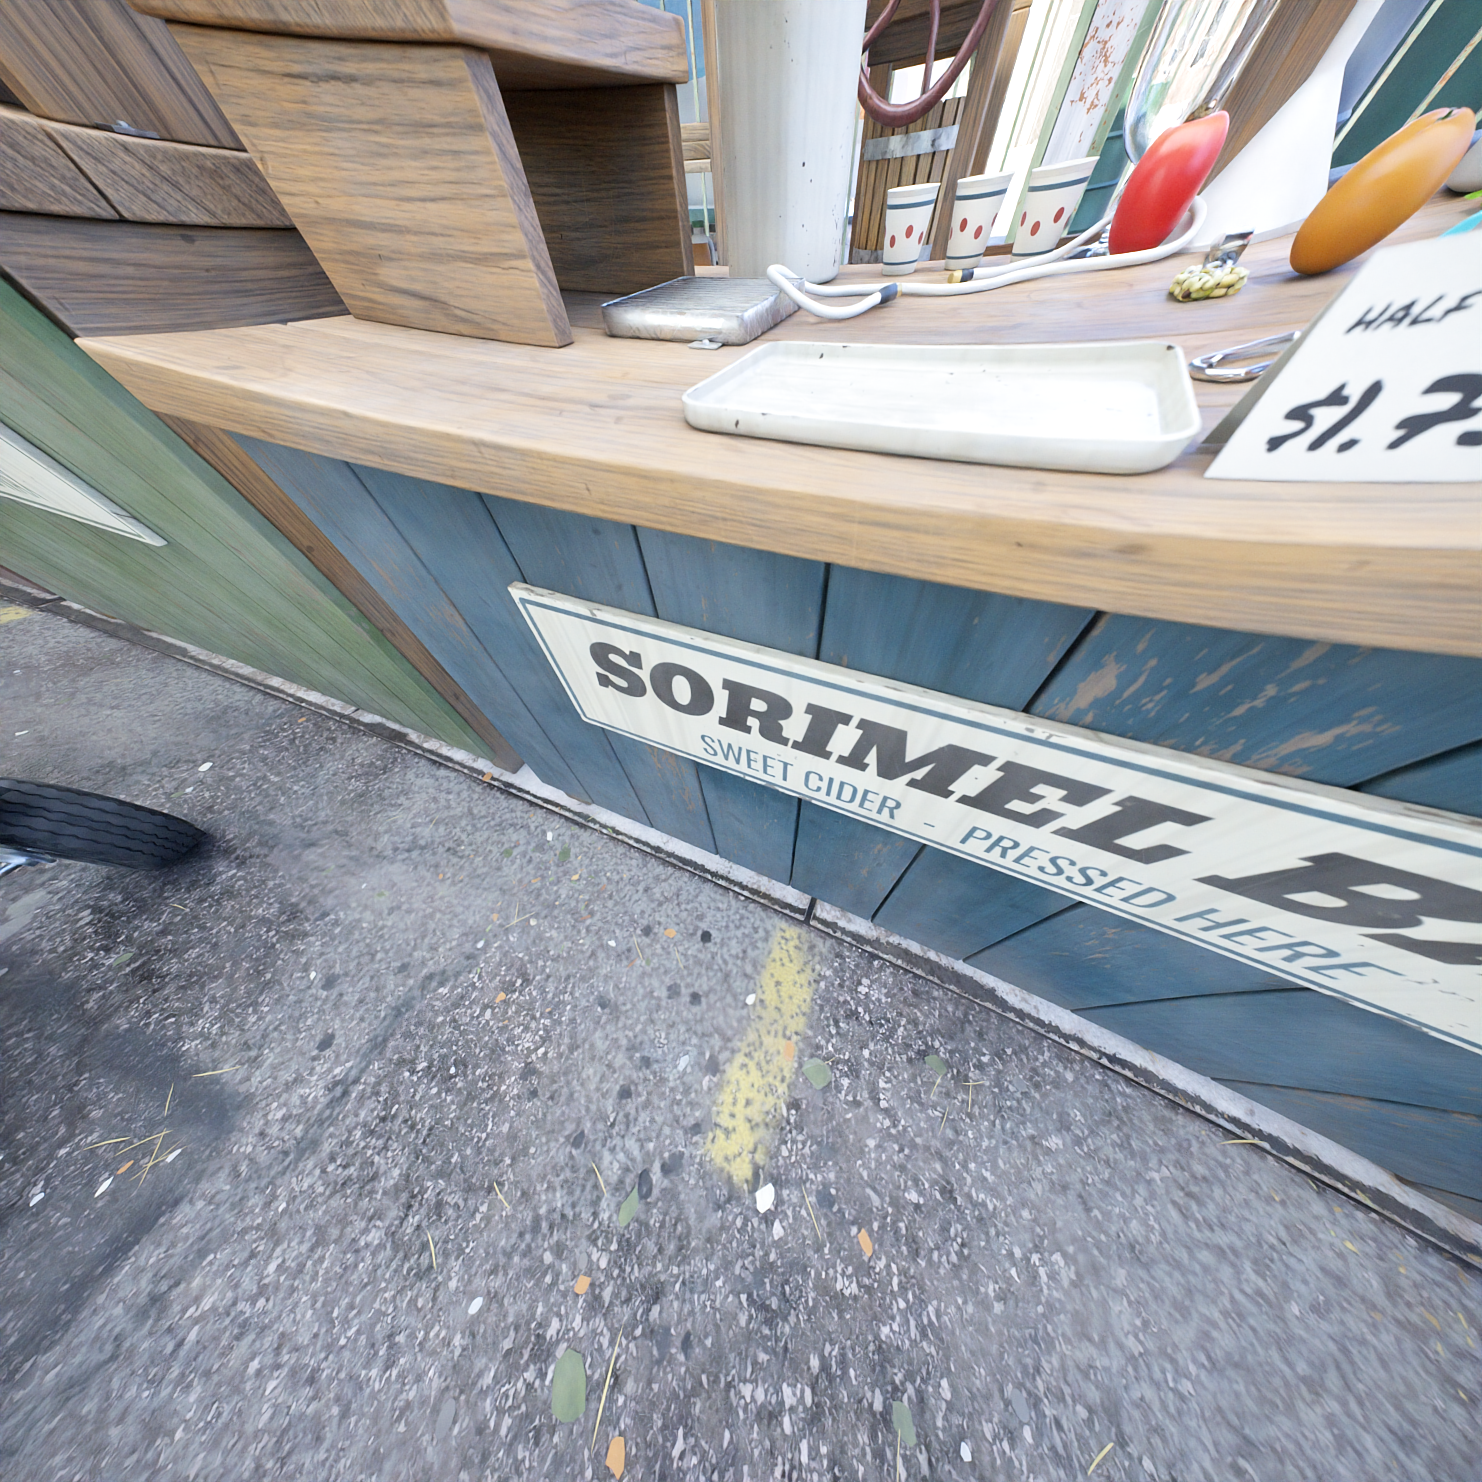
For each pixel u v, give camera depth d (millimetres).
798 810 534
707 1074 678
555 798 1002
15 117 411
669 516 254
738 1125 642
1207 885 315
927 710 297
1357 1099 474
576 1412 527
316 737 1150
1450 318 159
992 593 233
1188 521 170
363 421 303
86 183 432
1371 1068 423
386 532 437
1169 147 425
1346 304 164
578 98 477
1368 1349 553
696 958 778
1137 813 291
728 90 473
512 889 873
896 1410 517
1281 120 438
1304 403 174
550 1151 639
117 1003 802
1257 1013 433
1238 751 246
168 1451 552
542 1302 567
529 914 841
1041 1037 693
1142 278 425
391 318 455
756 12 432
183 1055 748
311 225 426
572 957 789
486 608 468
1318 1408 532
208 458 518
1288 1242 587
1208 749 252
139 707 1239
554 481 270
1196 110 416
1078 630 230
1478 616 161
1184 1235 585
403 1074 704
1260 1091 555
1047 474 203
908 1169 611
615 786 739
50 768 1122
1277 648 204
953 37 1175
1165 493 185
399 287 428
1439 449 168
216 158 477
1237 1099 656
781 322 439
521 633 477
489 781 1042
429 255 396
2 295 423
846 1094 658
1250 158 447
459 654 589
